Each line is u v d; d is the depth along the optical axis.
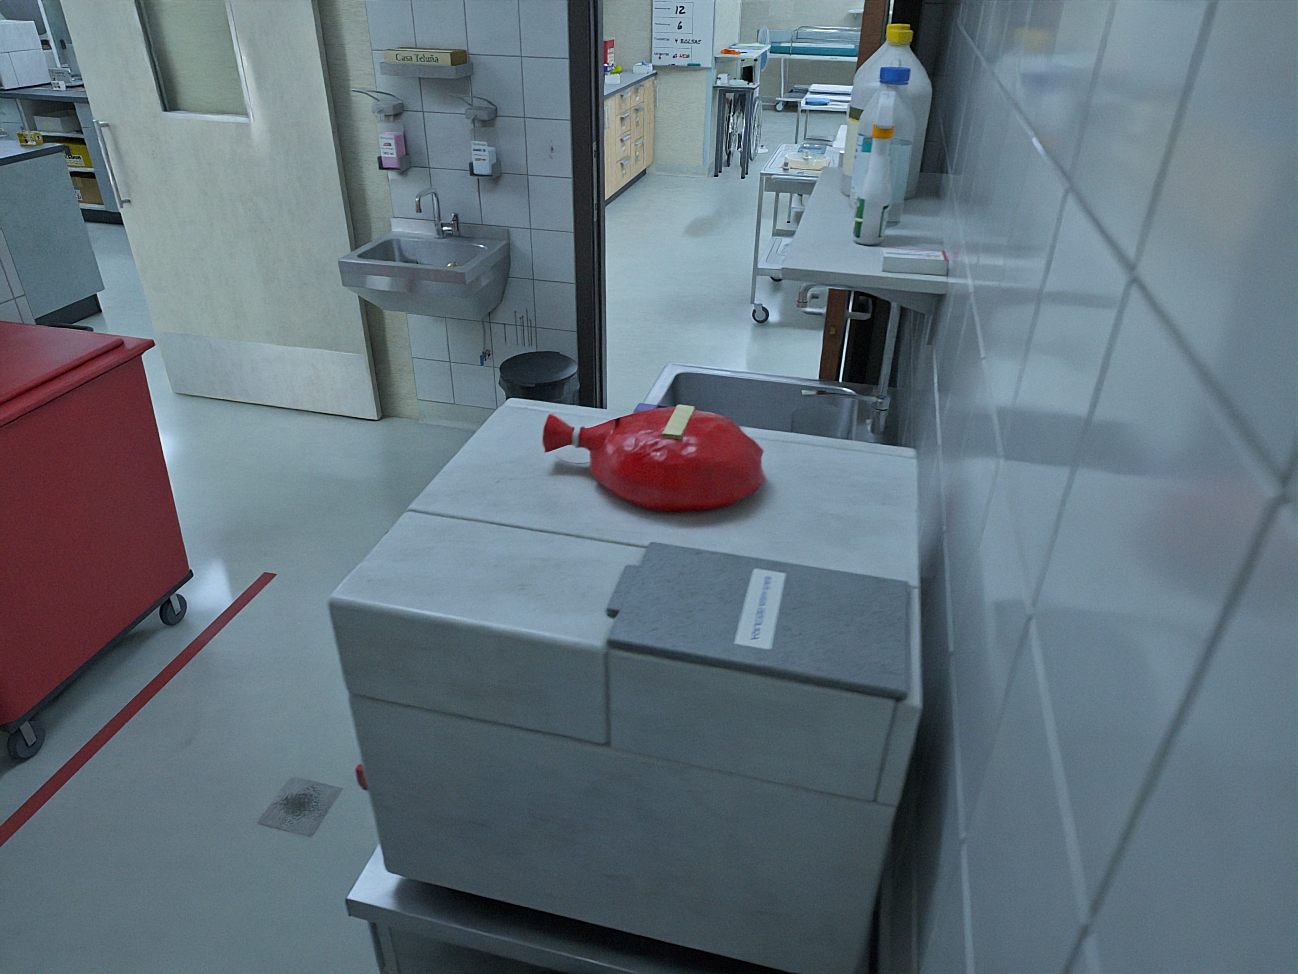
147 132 3.552
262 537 3.206
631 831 0.871
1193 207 0.348
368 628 0.817
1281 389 0.256
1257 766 0.239
